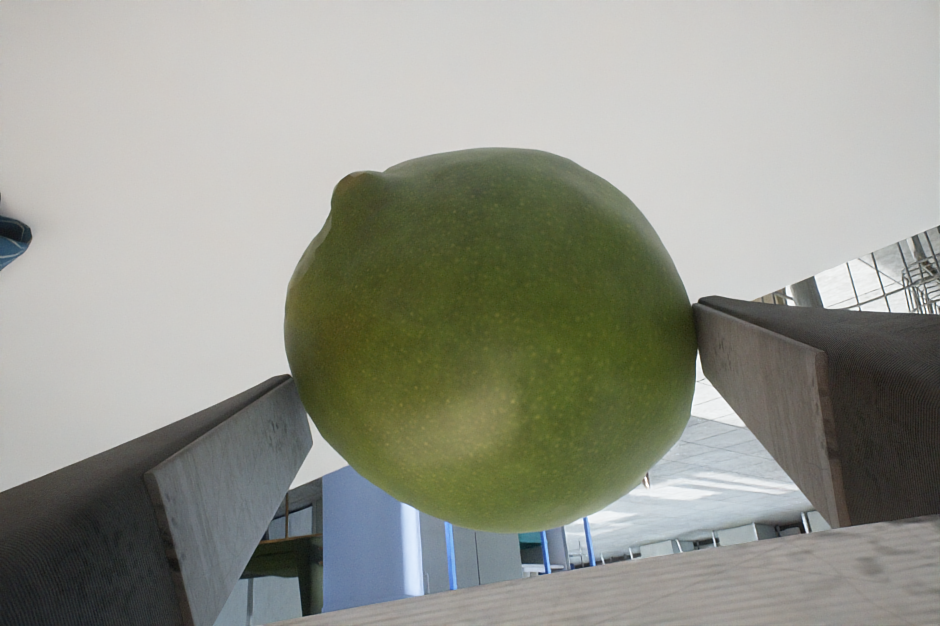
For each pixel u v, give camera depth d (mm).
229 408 112
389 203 116
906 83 376
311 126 359
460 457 112
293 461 128
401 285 109
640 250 118
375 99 347
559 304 107
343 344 112
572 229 112
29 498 78
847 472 81
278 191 403
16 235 410
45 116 339
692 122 385
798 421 90
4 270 449
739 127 393
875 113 394
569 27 319
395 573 3656
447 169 118
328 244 120
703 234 490
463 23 312
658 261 121
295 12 299
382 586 3609
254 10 297
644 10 316
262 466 115
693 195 446
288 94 339
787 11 325
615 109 369
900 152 429
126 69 318
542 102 359
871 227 504
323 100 344
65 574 69
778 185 446
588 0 308
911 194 471
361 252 115
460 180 115
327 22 305
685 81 357
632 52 336
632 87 357
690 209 460
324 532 3828
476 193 112
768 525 8109
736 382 114
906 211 490
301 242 450
